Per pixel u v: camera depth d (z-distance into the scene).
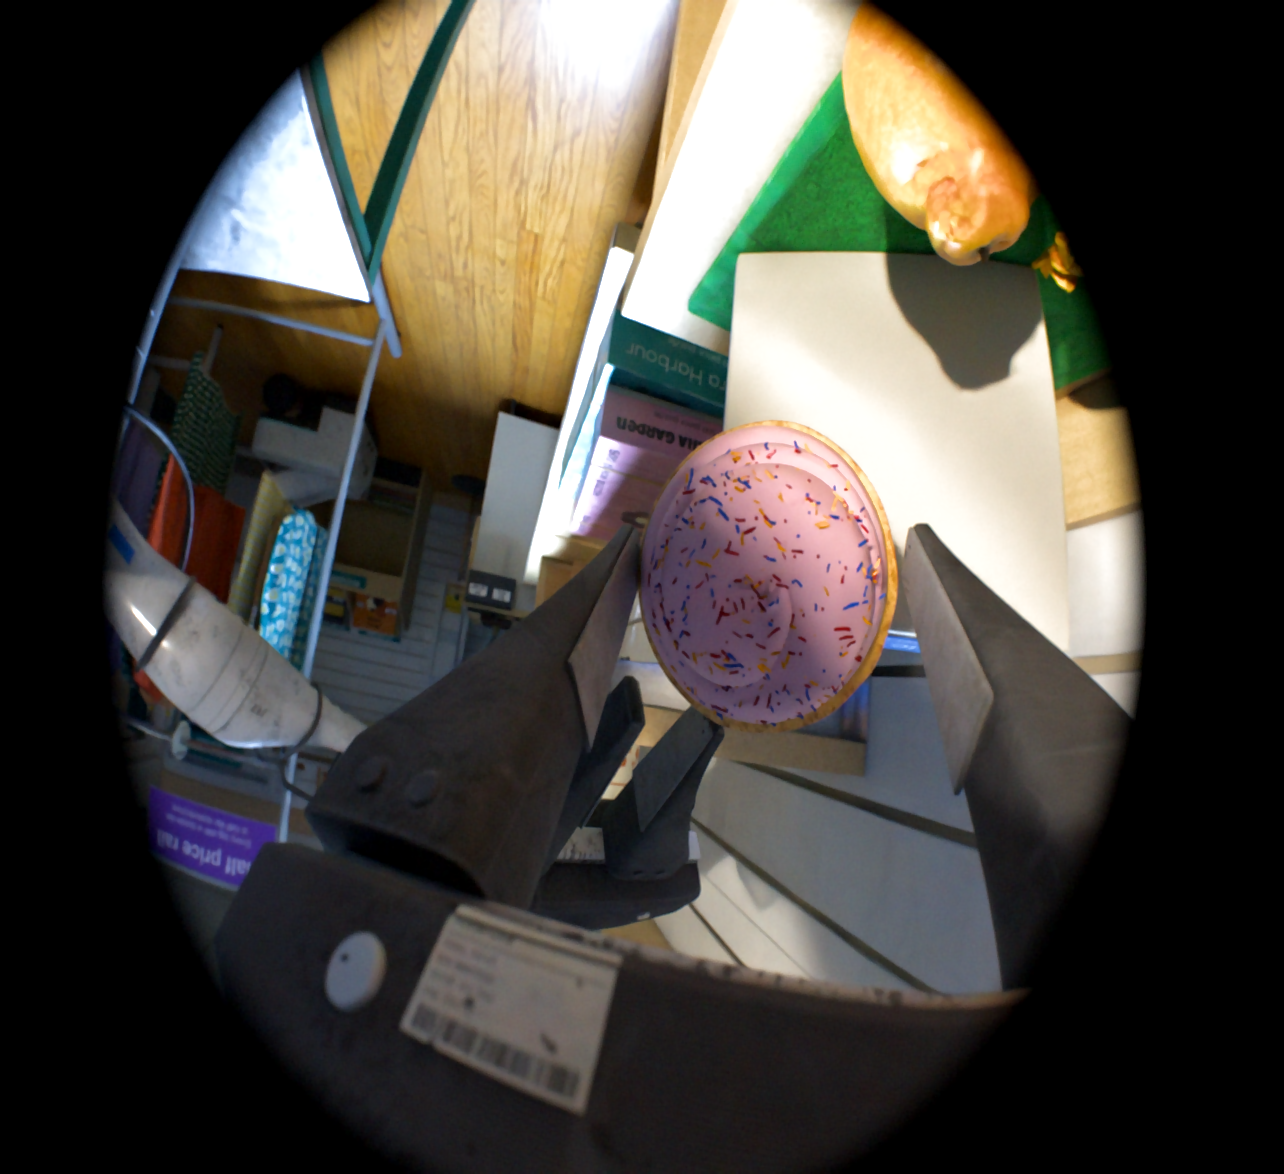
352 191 0.429
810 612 0.088
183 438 1.348
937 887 0.316
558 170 1.156
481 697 0.072
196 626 0.368
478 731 0.066
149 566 0.357
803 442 0.095
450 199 1.275
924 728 0.355
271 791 3.166
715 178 0.197
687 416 0.483
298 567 1.470
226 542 1.613
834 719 0.427
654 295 0.270
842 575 0.084
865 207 0.188
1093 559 0.243
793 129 0.170
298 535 1.431
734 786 0.630
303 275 0.495
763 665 0.089
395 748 0.065
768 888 0.518
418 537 3.433
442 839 0.054
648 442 0.470
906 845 0.351
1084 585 0.247
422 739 0.066
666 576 0.092
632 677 0.124
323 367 2.235
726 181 0.198
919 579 0.089
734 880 0.590
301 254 0.463
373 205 0.518
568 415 0.682
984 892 0.279
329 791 0.061
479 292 1.625
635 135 1.041
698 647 0.090
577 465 0.671
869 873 0.382
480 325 1.795
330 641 3.403
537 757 0.068
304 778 3.242
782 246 0.217
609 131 1.041
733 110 0.169
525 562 2.177
